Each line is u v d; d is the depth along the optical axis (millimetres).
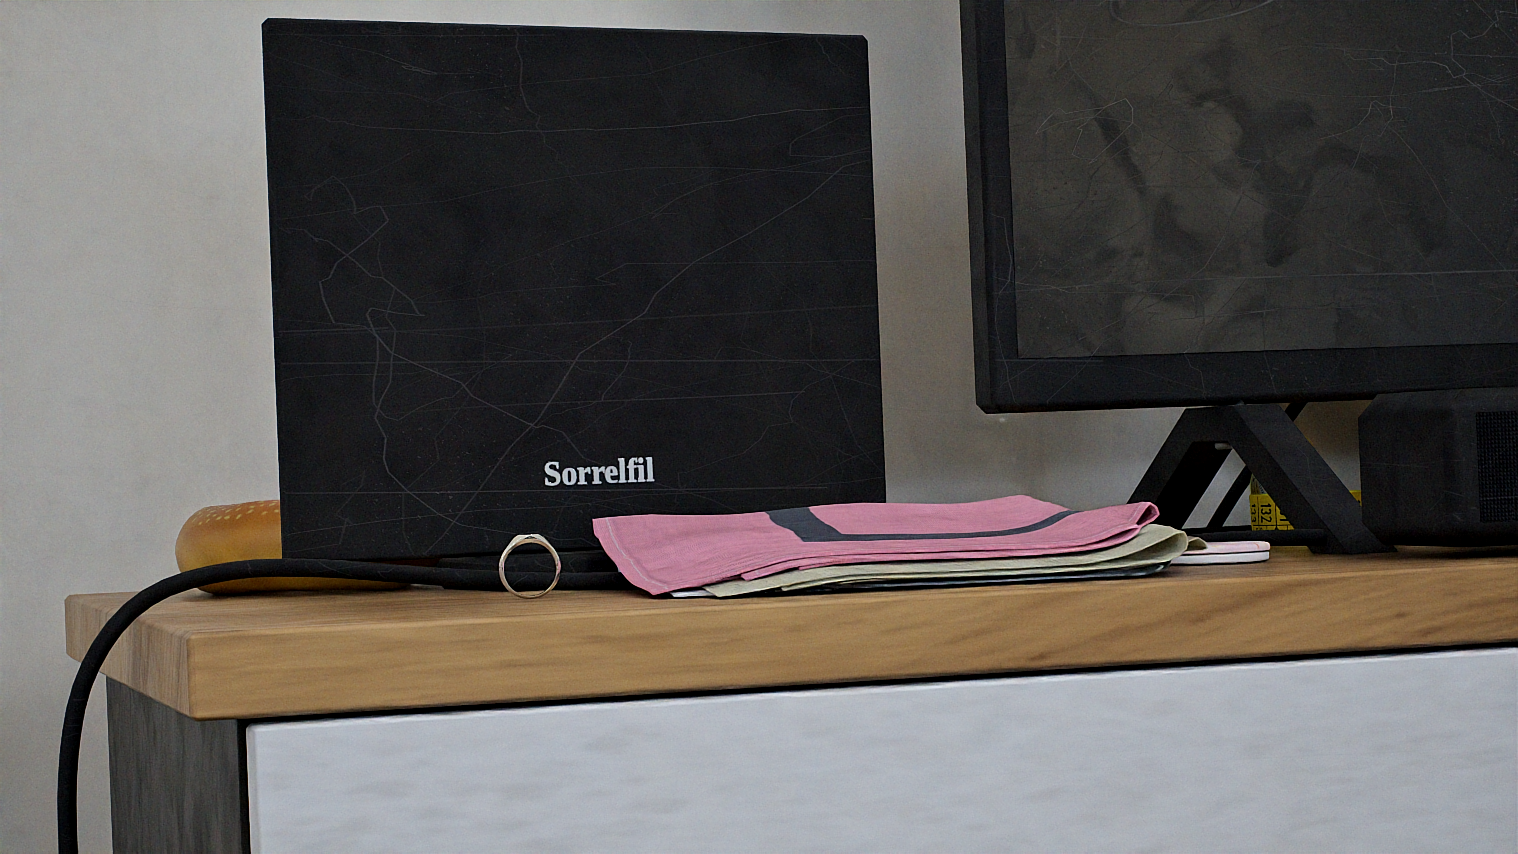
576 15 1452
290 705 945
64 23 1389
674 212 1218
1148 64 1281
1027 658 1009
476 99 1182
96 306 1391
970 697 998
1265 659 1049
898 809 991
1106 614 1017
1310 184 1299
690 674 979
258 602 1149
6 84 1382
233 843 973
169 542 1397
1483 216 1321
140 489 1394
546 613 971
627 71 1211
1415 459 1114
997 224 1262
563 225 1197
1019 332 1264
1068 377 1269
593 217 1202
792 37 1244
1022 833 1002
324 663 948
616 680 973
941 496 1496
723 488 1225
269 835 938
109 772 1389
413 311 1168
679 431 1217
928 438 1494
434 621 959
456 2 1437
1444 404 1100
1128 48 1279
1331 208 1302
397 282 1165
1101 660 1016
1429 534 1114
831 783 985
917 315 1494
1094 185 1273
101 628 1174
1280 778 1027
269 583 1203
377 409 1161
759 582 1032
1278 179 1296
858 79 1257
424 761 951
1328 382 1300
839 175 1252
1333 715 1032
